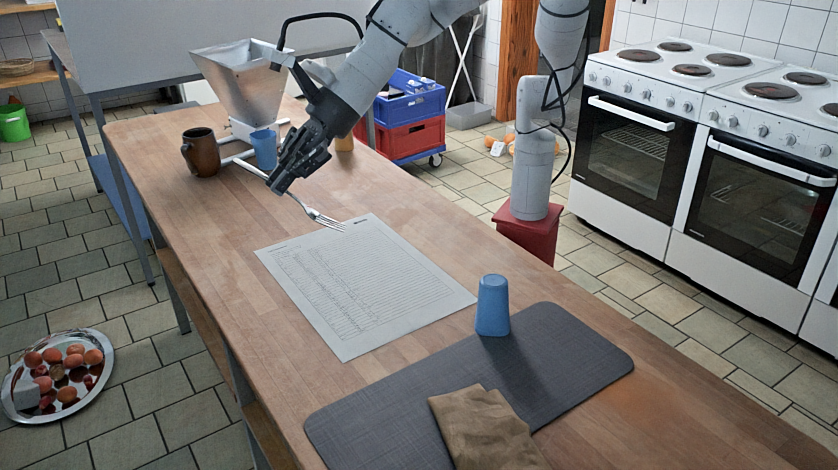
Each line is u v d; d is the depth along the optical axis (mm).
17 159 3788
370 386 949
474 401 893
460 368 982
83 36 2054
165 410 2015
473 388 924
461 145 3941
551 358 1001
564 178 3514
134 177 1607
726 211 2517
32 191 3405
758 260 2280
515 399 924
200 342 2306
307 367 989
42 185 3471
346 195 1511
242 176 1608
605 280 2641
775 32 2562
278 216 1421
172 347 2282
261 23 2402
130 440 1909
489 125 4247
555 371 975
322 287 1176
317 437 864
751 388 2087
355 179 1589
